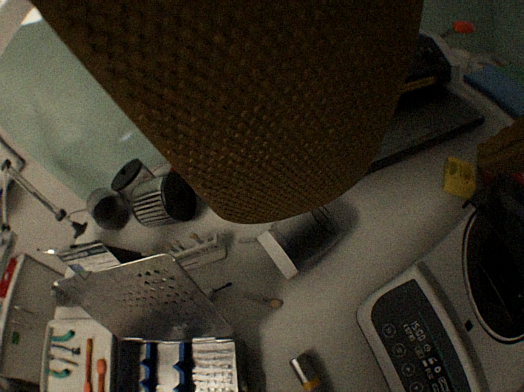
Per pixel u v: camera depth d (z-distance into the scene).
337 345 0.188
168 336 0.243
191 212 0.415
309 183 0.108
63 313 0.442
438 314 0.097
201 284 0.321
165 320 0.219
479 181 0.174
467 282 0.099
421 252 0.192
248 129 0.067
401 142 0.239
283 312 0.242
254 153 0.078
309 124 0.069
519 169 0.053
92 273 0.195
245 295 0.276
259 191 0.104
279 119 0.065
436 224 0.196
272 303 0.251
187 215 0.401
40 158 0.554
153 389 0.237
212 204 0.109
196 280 0.330
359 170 0.105
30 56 0.312
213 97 0.053
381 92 0.057
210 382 0.220
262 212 0.131
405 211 0.231
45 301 1.056
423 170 0.243
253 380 0.203
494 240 0.094
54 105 0.437
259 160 0.082
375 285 0.205
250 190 0.103
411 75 0.228
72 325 0.380
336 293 0.225
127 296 0.205
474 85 0.227
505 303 0.060
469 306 0.087
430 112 0.235
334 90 0.055
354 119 0.068
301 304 0.238
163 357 0.269
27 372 0.673
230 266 0.318
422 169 0.245
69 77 0.392
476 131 0.203
